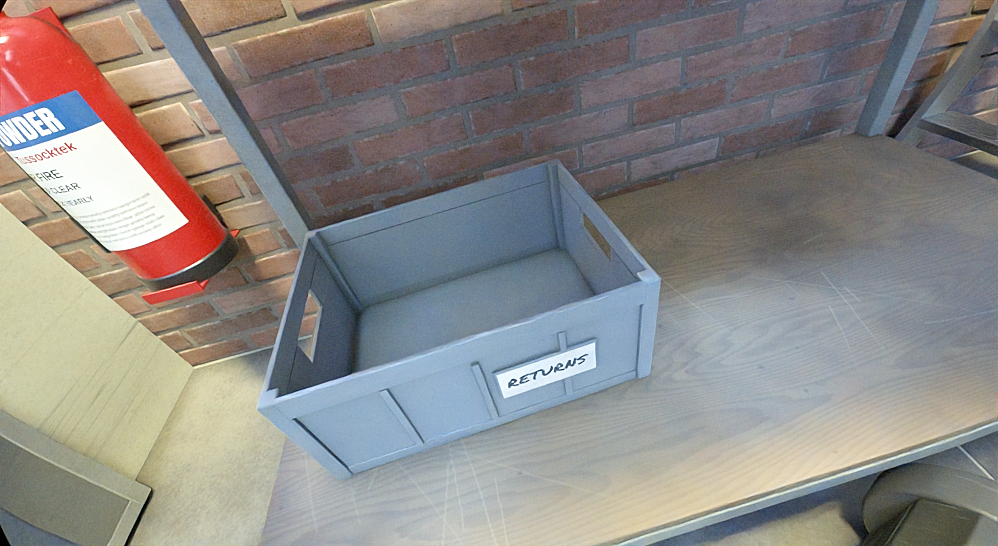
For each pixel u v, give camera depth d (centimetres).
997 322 45.4
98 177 51.4
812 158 77.8
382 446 43.7
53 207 67.6
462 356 37.1
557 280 63.9
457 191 58.7
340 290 62.3
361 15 59.5
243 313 89.7
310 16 58.6
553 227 67.4
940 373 42.4
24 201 65.8
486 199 60.8
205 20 56.3
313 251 56.2
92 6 52.8
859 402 41.7
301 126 67.5
